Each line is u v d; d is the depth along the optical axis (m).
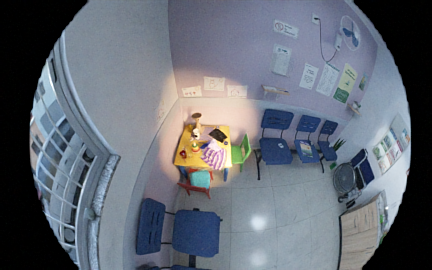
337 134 1.475
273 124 1.333
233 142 1.780
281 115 1.235
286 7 0.352
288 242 0.835
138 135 0.585
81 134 0.214
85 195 0.189
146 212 0.501
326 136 1.550
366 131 0.729
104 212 0.237
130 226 0.371
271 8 0.410
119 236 0.260
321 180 1.384
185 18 0.539
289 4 0.311
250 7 0.444
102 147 0.347
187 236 0.678
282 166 1.624
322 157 1.545
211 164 1.085
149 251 0.371
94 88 0.213
